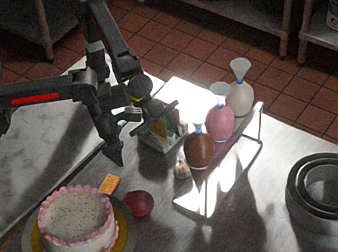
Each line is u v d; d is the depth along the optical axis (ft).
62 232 5.537
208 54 12.602
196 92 7.576
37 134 7.300
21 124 7.412
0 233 6.419
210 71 12.272
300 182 6.641
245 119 6.442
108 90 5.786
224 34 12.997
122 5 13.748
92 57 7.146
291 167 6.476
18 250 6.195
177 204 6.462
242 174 6.734
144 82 6.098
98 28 6.443
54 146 7.170
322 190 6.564
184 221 6.361
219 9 12.457
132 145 7.051
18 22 12.592
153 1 13.824
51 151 7.122
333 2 11.403
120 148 5.915
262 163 6.825
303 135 7.073
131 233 5.827
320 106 11.563
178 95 7.551
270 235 6.222
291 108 11.552
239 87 6.307
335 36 11.604
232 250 6.123
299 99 11.711
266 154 6.907
